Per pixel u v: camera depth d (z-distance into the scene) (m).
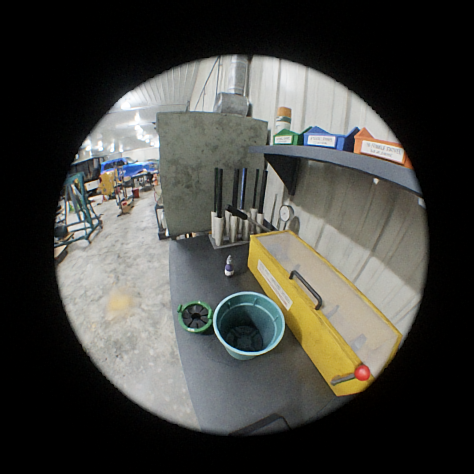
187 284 0.557
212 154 0.705
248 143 0.740
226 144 0.699
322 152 0.274
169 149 0.593
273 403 0.226
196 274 0.610
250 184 0.904
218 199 0.660
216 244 0.792
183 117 0.522
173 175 0.682
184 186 0.743
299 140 0.352
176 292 0.516
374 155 0.170
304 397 0.230
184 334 0.381
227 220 0.821
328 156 0.263
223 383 0.271
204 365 0.309
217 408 0.211
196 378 0.273
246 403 0.227
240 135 0.694
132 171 6.526
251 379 0.285
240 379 0.285
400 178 0.133
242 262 0.703
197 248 0.768
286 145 0.378
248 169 0.839
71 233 1.998
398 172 0.133
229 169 0.794
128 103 3.395
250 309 0.385
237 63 0.596
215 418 0.188
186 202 0.800
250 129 0.690
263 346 0.355
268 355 0.348
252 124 0.674
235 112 0.829
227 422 0.182
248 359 0.330
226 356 0.340
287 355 0.345
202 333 0.395
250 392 0.254
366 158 0.182
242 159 0.787
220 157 0.732
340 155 0.233
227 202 0.912
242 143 0.728
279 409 0.210
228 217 0.810
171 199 0.750
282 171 0.624
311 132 0.319
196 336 0.383
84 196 1.783
